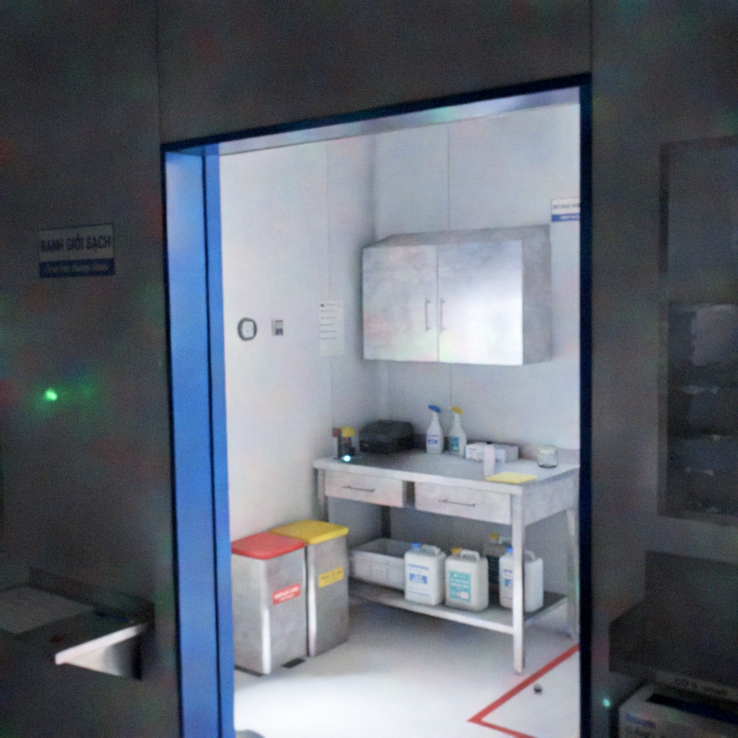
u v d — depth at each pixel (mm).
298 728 3891
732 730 1262
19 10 2324
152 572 2157
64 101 2238
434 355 4989
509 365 5080
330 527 4807
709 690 1245
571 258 4817
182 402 2089
